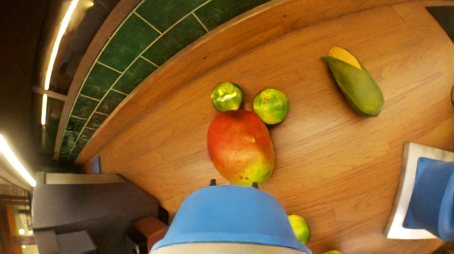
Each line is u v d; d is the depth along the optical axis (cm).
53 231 9.1
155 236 24.3
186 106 36.7
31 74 12.3
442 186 6.2
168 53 28.4
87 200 21.5
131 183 41.2
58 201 15.4
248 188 8.6
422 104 13.9
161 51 27.2
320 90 24.0
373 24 19.6
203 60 31.4
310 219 20.8
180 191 33.1
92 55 19.9
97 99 32.0
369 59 20.1
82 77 22.9
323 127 22.9
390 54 17.8
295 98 25.8
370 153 18.4
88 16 13.0
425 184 9.7
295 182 23.3
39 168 41.4
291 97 26.2
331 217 19.3
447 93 9.9
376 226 15.1
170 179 35.1
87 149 55.2
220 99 25.9
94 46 18.5
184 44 27.5
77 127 38.9
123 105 36.7
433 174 8.8
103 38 18.1
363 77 15.8
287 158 24.7
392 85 17.5
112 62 24.1
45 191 15.1
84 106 31.7
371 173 17.8
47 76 16.5
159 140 39.2
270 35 28.3
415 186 11.8
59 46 13.7
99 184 31.5
